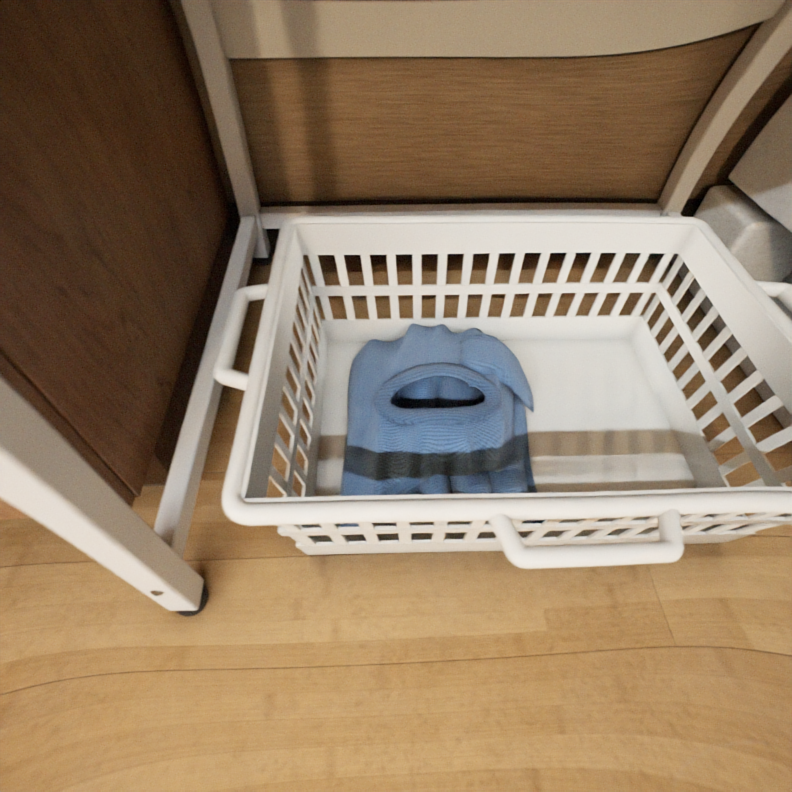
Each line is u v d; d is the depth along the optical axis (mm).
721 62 577
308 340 515
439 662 392
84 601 419
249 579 434
